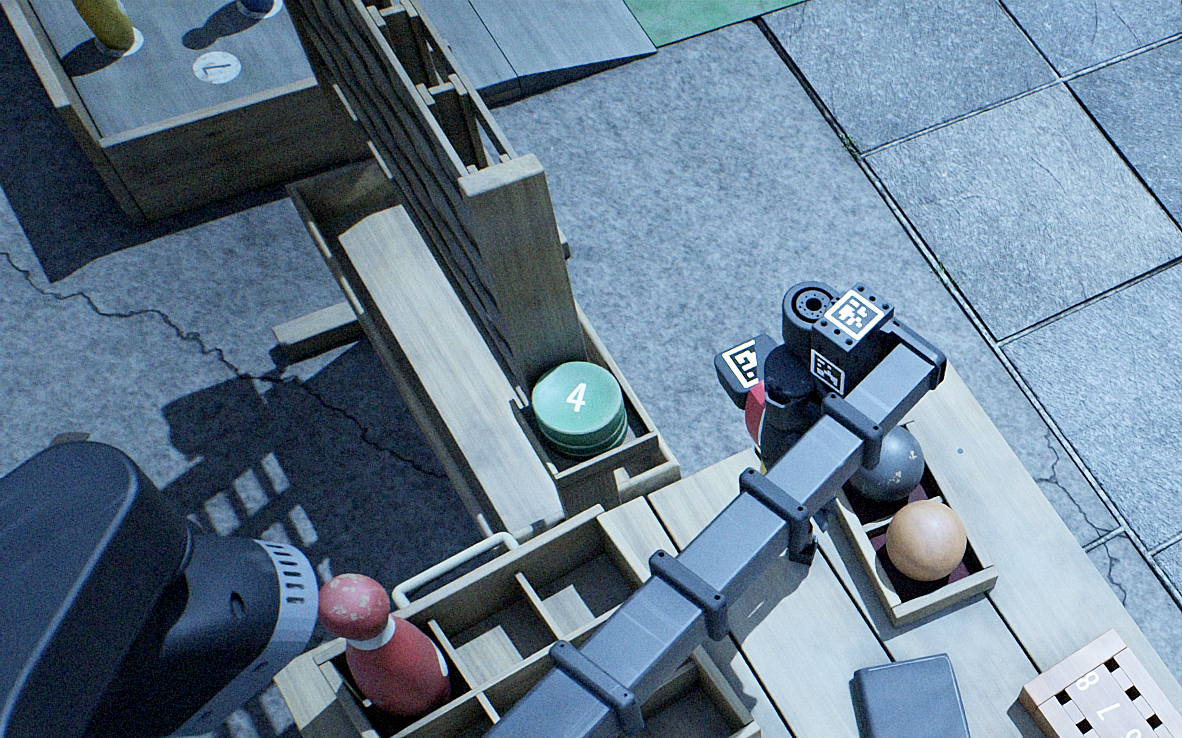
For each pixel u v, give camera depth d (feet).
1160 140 8.573
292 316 6.760
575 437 4.311
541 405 4.305
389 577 6.304
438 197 4.338
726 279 7.416
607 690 2.497
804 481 2.817
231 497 6.303
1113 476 7.412
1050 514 4.435
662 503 4.152
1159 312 7.975
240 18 7.276
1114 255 8.087
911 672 4.028
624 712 2.508
